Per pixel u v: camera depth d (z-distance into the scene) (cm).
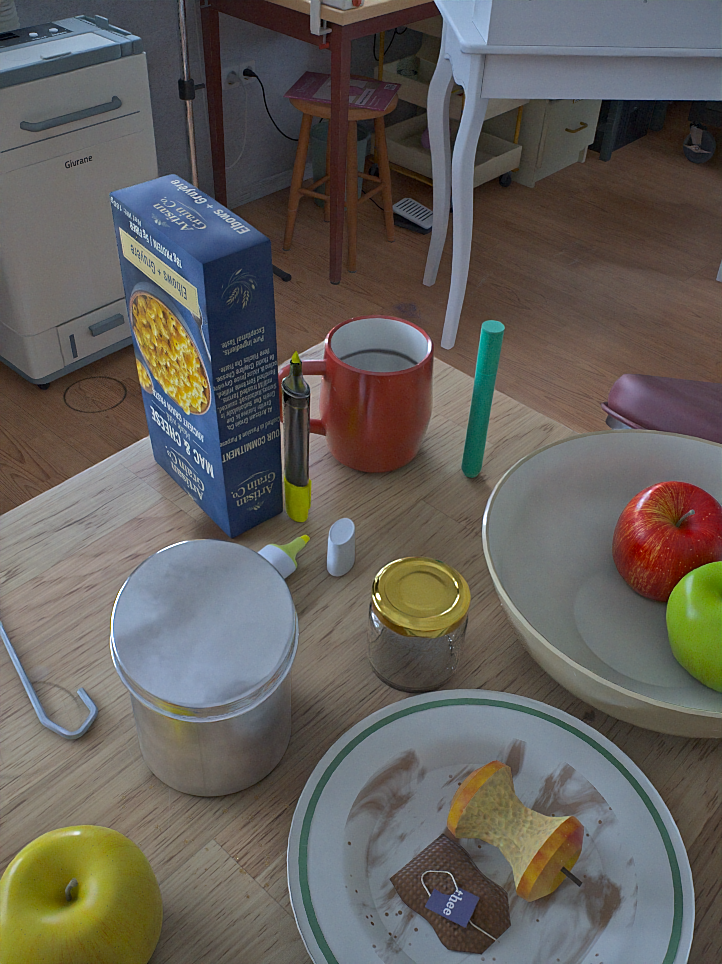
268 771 50.4
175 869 46.7
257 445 60.4
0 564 61.3
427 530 65.5
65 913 39.3
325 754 49.7
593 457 63.5
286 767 51.2
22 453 210.7
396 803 49.3
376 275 277.5
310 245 289.5
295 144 313.8
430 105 242.4
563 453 62.4
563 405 233.4
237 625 44.2
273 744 49.3
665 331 261.4
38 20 229.2
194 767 47.6
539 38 196.2
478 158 320.8
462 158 212.2
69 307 216.0
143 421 221.2
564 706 55.0
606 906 45.6
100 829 41.8
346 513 66.4
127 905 39.5
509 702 52.9
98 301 221.4
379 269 280.2
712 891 47.1
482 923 44.4
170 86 266.4
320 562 62.7
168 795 49.6
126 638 43.3
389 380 63.4
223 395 56.1
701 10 195.8
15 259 200.1
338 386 64.9
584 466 63.5
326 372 65.7
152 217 53.2
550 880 43.7
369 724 51.4
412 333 68.2
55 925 38.6
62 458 210.0
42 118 188.9
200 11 262.0
